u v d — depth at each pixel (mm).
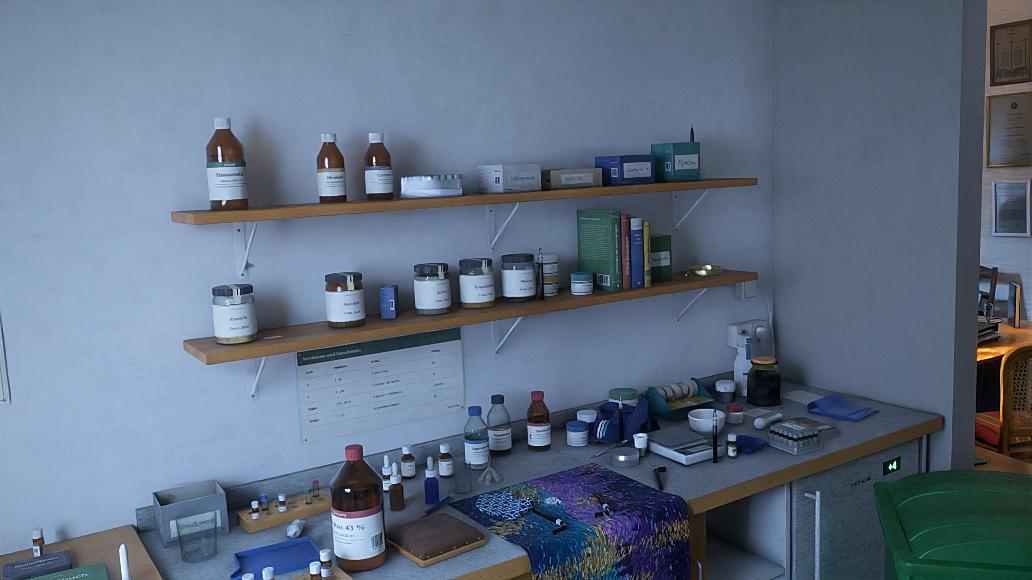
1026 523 1897
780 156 2842
